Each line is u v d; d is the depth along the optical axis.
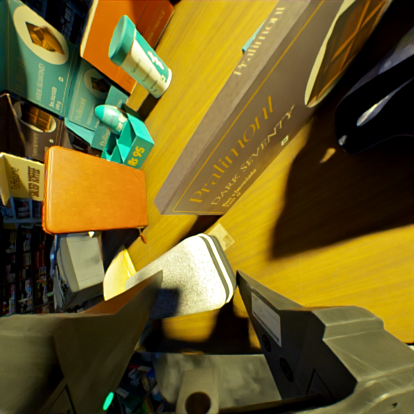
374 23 0.050
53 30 0.186
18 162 0.204
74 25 2.103
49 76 0.225
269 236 0.104
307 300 0.088
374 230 0.070
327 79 0.062
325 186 0.084
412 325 0.060
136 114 0.220
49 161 0.114
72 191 0.127
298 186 0.093
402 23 0.060
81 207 0.132
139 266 0.219
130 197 0.183
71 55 0.216
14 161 0.200
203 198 0.075
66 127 0.289
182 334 0.159
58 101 0.260
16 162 0.203
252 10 0.111
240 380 0.185
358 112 0.070
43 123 0.281
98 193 0.148
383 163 0.068
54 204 0.114
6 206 2.206
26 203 2.395
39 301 3.267
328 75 0.060
